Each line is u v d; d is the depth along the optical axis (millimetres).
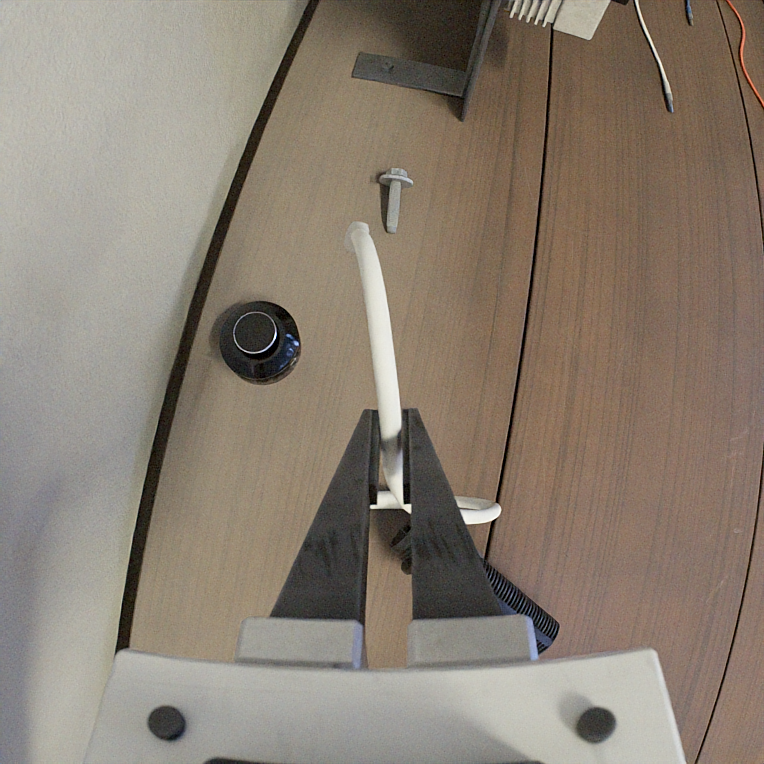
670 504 362
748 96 450
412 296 380
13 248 180
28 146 170
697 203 413
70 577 275
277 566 341
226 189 421
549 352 378
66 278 226
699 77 448
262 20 373
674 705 331
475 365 373
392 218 382
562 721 71
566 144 414
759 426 377
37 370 218
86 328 257
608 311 387
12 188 169
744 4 491
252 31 361
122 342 303
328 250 384
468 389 370
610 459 366
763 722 328
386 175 375
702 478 366
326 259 383
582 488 361
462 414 366
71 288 233
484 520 245
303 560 119
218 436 355
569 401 372
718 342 388
